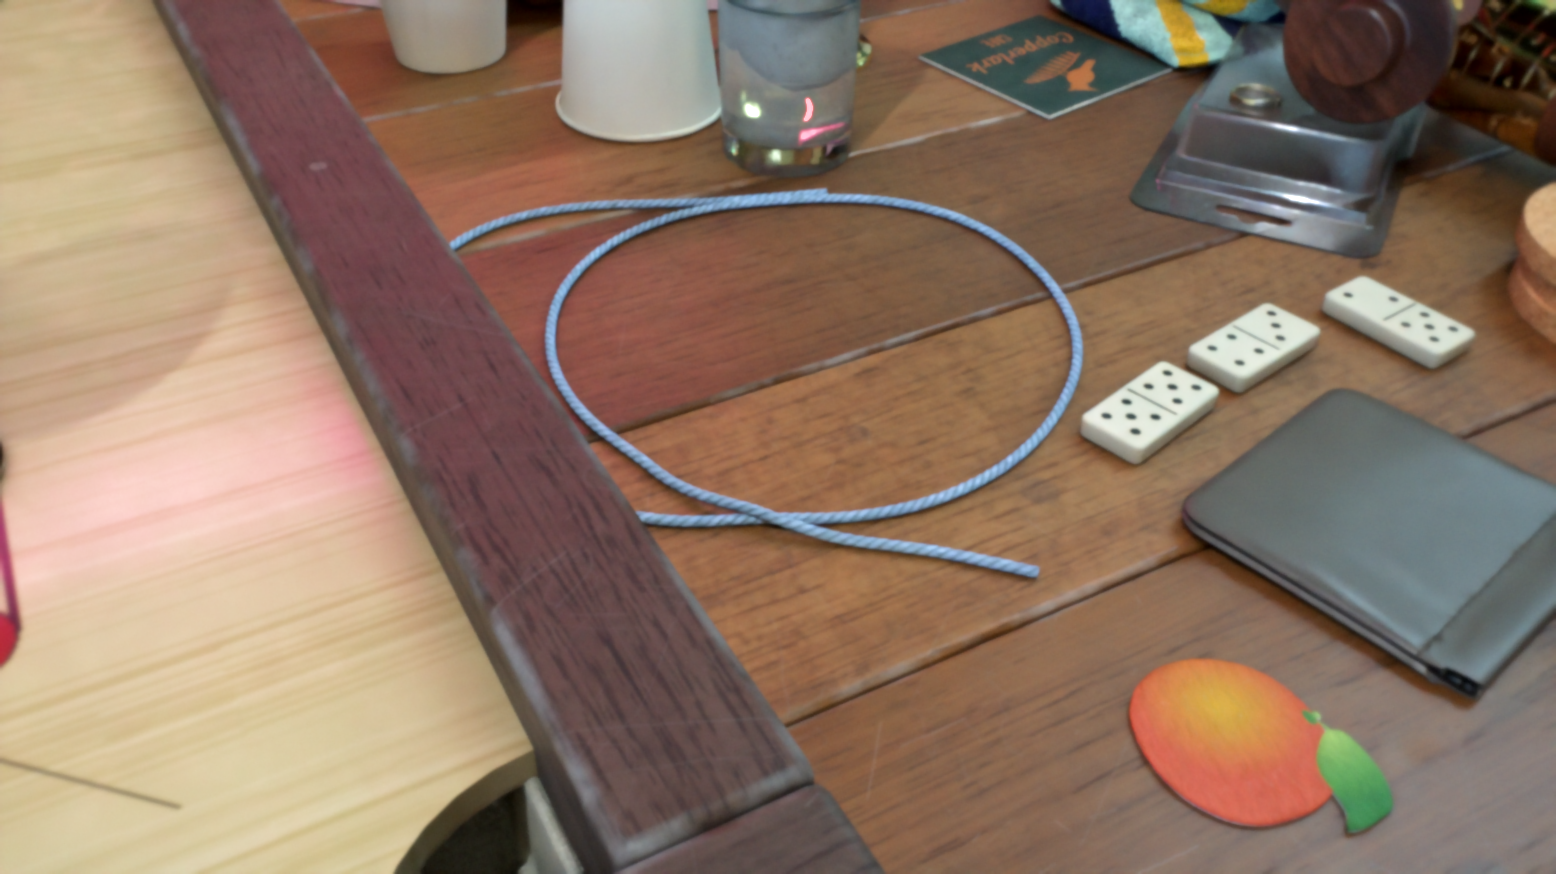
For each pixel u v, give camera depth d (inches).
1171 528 16.24
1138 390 17.88
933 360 18.92
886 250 21.25
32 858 10.23
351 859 10.24
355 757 10.98
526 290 20.18
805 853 9.42
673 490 16.65
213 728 11.20
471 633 12.06
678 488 16.49
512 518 12.09
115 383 14.91
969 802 13.09
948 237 21.59
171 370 15.11
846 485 16.77
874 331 19.46
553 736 10.26
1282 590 15.44
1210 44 26.59
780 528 16.13
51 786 10.74
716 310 19.83
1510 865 12.67
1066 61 26.91
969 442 17.48
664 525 16.14
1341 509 16.00
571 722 10.29
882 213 22.18
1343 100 22.26
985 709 14.00
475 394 13.54
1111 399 17.71
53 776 10.81
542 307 19.82
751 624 14.89
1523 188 23.11
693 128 24.26
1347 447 16.90
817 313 19.81
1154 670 14.38
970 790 13.20
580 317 19.63
